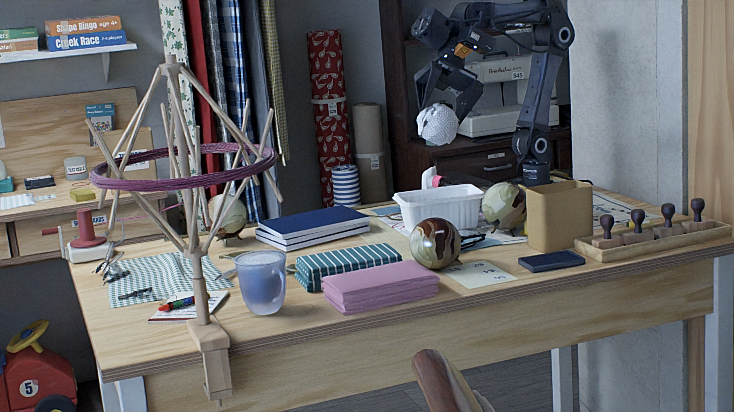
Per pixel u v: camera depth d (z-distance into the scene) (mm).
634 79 2336
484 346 1860
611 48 2404
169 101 3643
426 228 1906
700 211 2006
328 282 1785
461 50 2186
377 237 2193
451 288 1829
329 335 1707
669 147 2249
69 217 3247
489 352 1866
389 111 4047
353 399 3521
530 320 1883
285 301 1831
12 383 3386
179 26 3319
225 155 3485
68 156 3655
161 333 1720
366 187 3960
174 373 1664
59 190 3456
